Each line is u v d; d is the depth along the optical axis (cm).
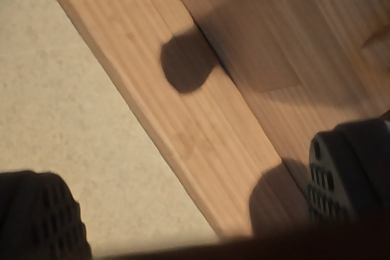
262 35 34.4
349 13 28.6
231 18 35.5
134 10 36.4
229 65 38.6
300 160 39.2
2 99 34.4
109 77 37.4
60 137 35.8
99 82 37.1
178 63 37.5
